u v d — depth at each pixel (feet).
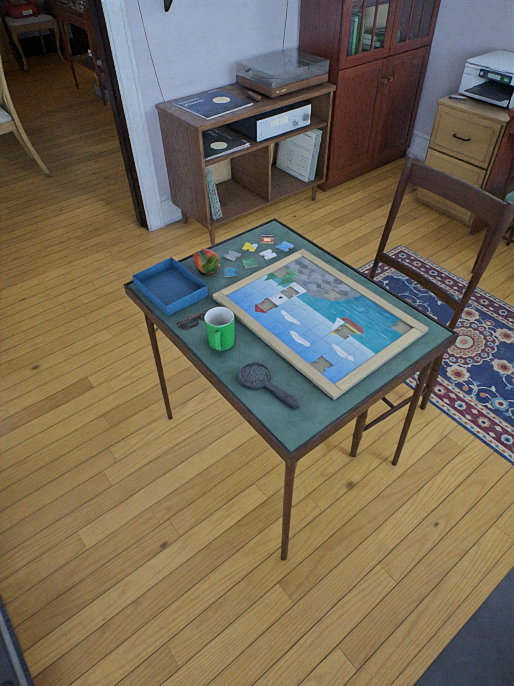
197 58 8.640
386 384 3.969
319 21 9.077
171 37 8.144
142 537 5.458
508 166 9.021
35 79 17.369
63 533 5.502
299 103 9.232
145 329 7.911
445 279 8.724
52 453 6.257
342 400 3.856
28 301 8.461
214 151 8.574
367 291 4.750
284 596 4.999
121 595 5.026
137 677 4.516
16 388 7.047
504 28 9.446
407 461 6.107
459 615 4.853
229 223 10.219
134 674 4.533
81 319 8.106
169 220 10.185
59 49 18.407
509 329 7.773
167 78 8.498
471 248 9.446
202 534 5.474
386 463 6.091
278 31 9.368
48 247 9.659
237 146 8.714
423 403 6.567
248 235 5.591
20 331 7.915
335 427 3.722
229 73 9.208
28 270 9.114
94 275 8.976
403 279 8.740
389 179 11.545
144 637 4.750
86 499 5.795
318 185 11.206
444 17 10.247
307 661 4.589
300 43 9.685
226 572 5.176
